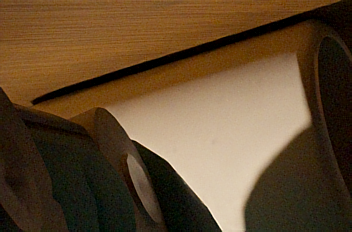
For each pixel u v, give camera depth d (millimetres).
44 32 106
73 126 76
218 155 127
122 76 147
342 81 149
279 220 127
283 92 125
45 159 62
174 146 130
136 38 122
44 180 59
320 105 125
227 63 133
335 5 133
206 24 124
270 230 129
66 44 115
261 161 125
